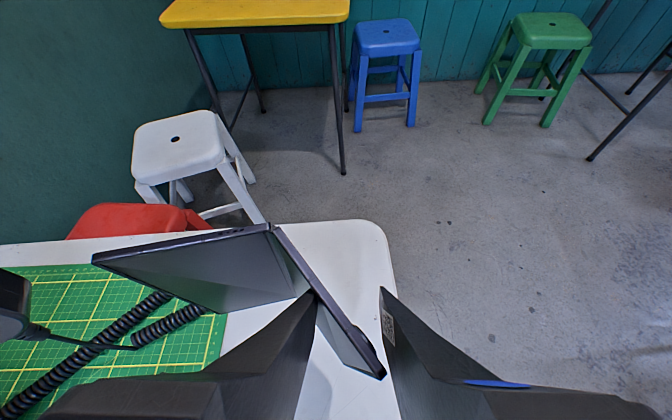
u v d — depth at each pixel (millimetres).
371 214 1264
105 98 1011
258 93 1628
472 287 1050
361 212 1273
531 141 1488
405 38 1273
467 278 1071
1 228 695
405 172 1402
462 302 1020
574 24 1276
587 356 903
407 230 1207
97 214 763
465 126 1583
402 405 87
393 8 1511
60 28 856
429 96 1765
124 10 1112
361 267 350
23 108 751
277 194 1358
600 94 1694
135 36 1167
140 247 110
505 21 1566
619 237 1140
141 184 872
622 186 1288
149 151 906
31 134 768
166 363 295
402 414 88
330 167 1447
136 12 1177
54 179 825
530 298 1017
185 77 1529
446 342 78
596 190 1282
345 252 363
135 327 318
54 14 840
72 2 897
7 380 293
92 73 961
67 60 875
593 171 1348
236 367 68
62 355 304
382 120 1649
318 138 1583
